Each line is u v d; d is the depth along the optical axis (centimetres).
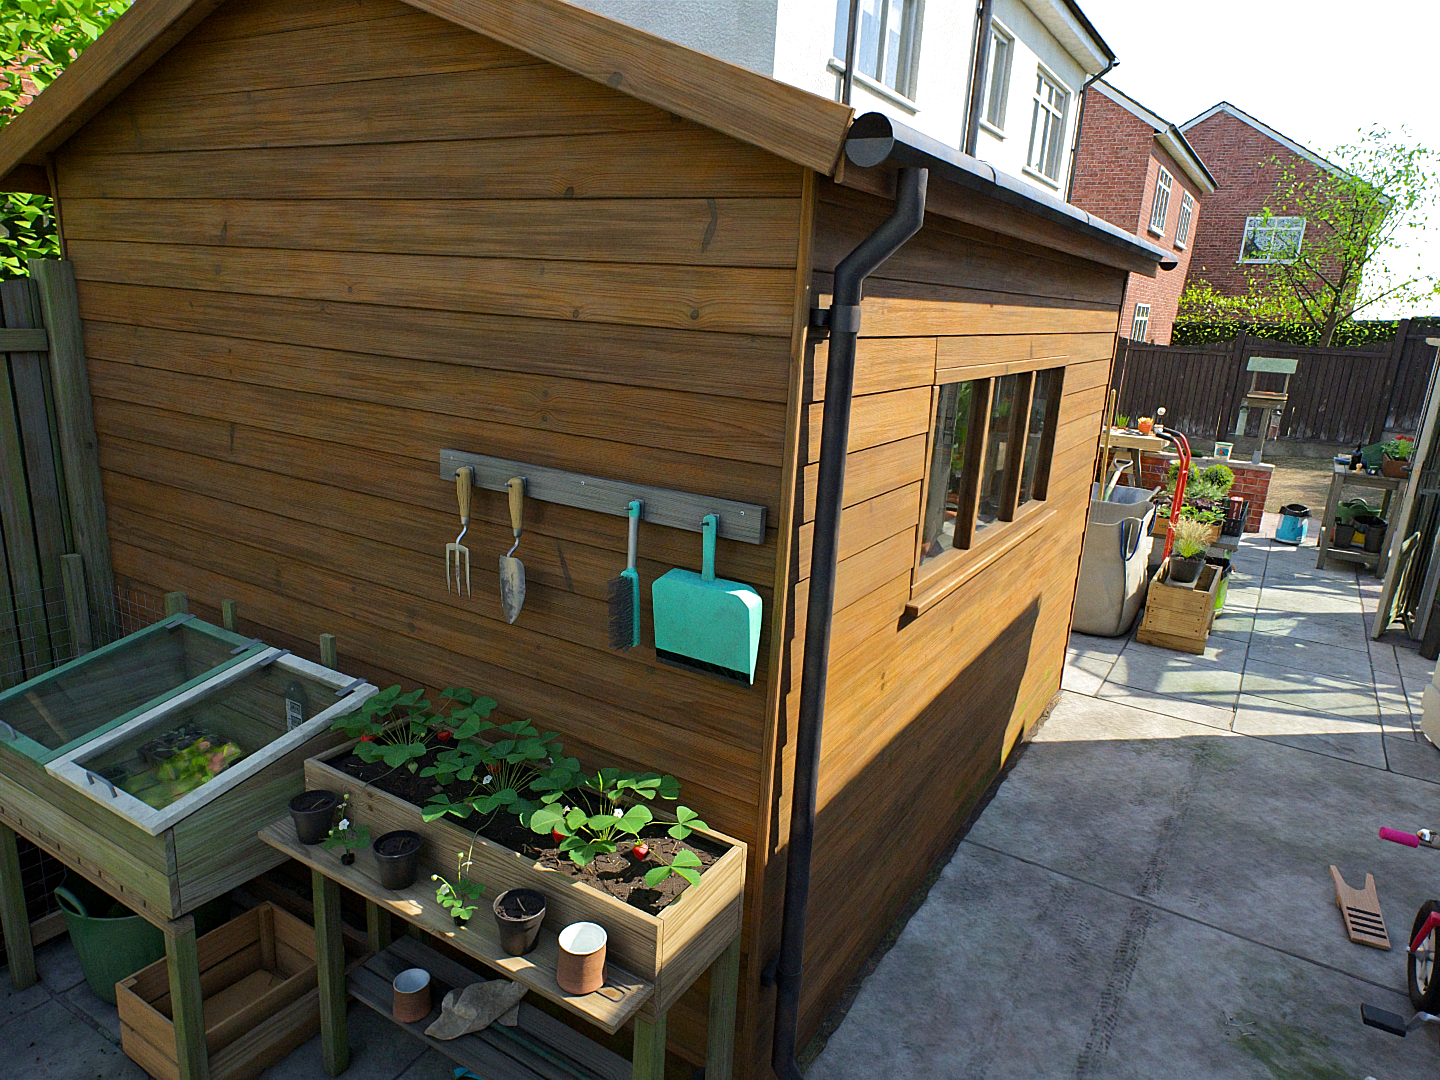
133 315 277.7
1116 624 550.8
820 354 173.9
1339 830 357.8
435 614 233.1
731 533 177.1
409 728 225.2
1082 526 446.2
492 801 179.1
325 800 194.8
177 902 190.6
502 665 223.1
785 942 200.5
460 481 208.5
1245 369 1402.5
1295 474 1231.8
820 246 165.6
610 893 169.4
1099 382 415.2
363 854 190.6
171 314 267.4
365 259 221.1
